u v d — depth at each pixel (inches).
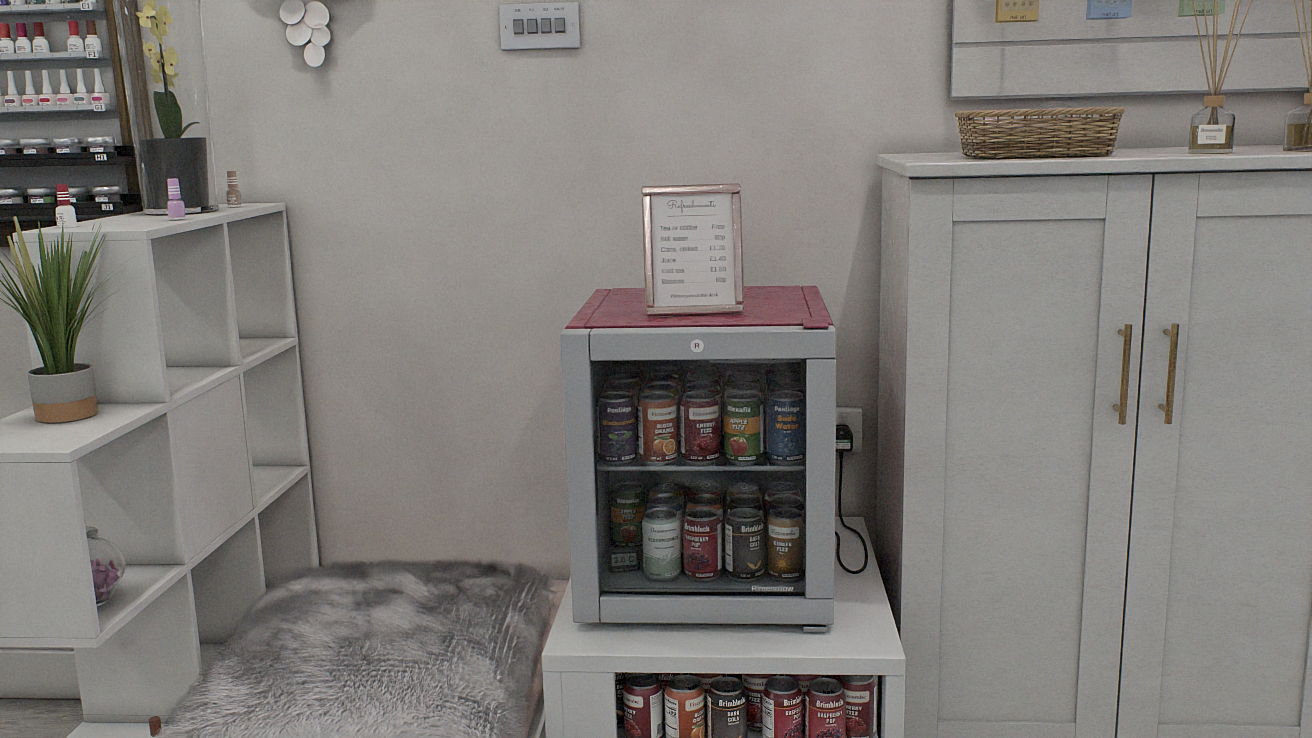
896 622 83.75
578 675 73.17
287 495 98.84
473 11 90.23
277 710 67.96
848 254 92.22
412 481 99.19
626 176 92.16
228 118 93.48
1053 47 86.26
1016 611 81.11
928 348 77.18
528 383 96.51
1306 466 77.37
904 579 80.87
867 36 88.48
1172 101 87.89
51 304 68.78
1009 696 82.55
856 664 71.53
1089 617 80.48
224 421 82.68
